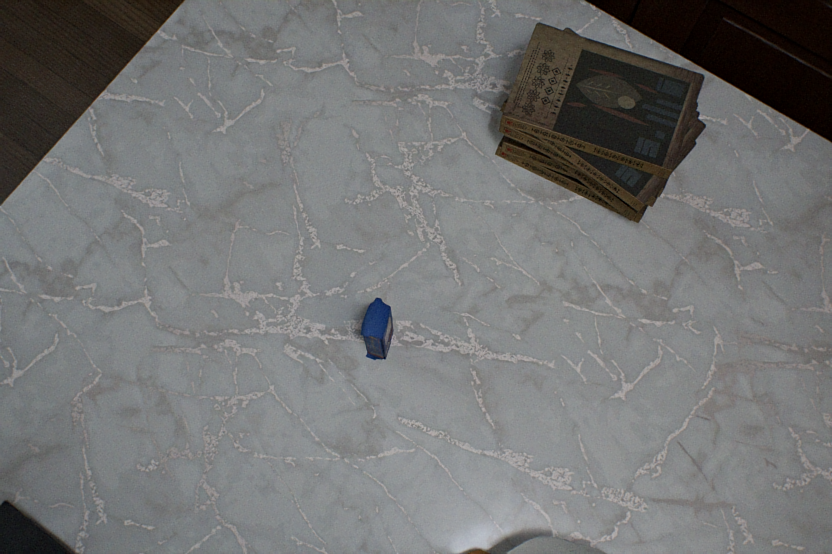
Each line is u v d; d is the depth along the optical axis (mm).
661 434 837
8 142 1732
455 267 891
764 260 887
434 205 912
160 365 867
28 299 890
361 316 878
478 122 940
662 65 819
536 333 869
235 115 948
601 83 821
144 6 1819
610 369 857
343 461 835
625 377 854
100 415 853
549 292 881
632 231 899
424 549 810
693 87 813
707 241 894
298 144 936
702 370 855
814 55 1129
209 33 979
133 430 848
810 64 1146
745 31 1165
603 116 815
